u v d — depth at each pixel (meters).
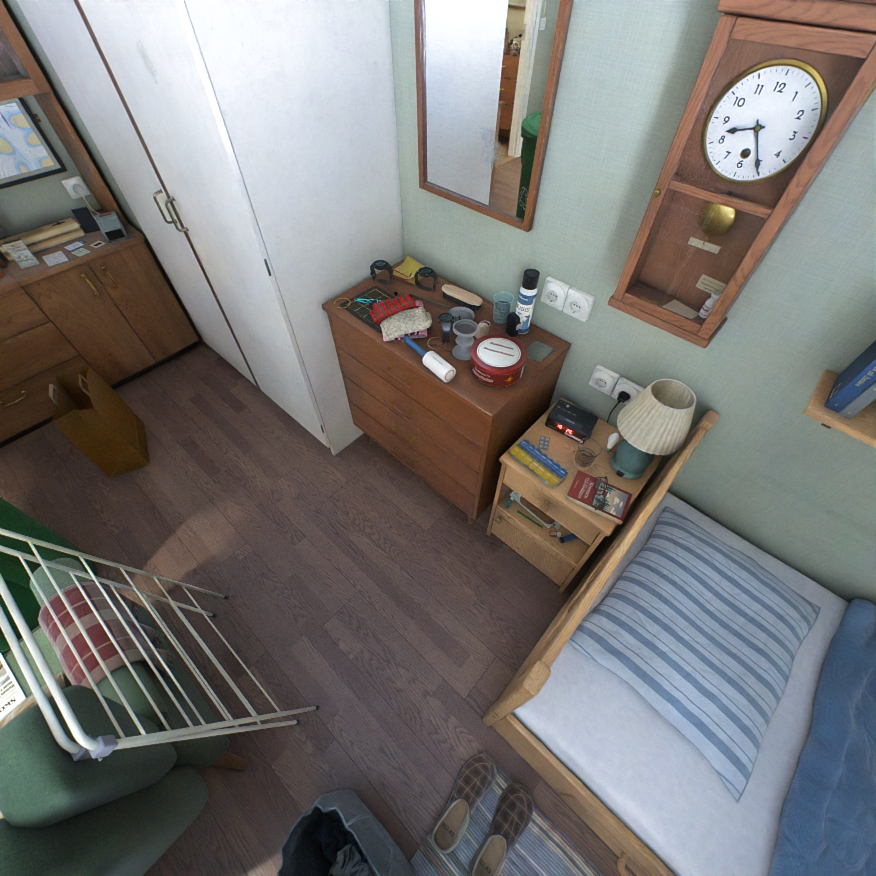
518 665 1.601
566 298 1.336
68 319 2.058
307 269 1.451
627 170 1.026
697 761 1.017
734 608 1.144
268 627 1.674
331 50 1.135
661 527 1.326
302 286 1.474
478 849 1.278
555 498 1.345
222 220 1.348
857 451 1.048
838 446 1.071
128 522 1.944
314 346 1.668
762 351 1.060
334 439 2.106
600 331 1.344
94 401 1.855
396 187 1.547
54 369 2.127
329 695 1.536
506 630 1.676
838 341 0.944
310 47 1.094
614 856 1.286
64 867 0.611
